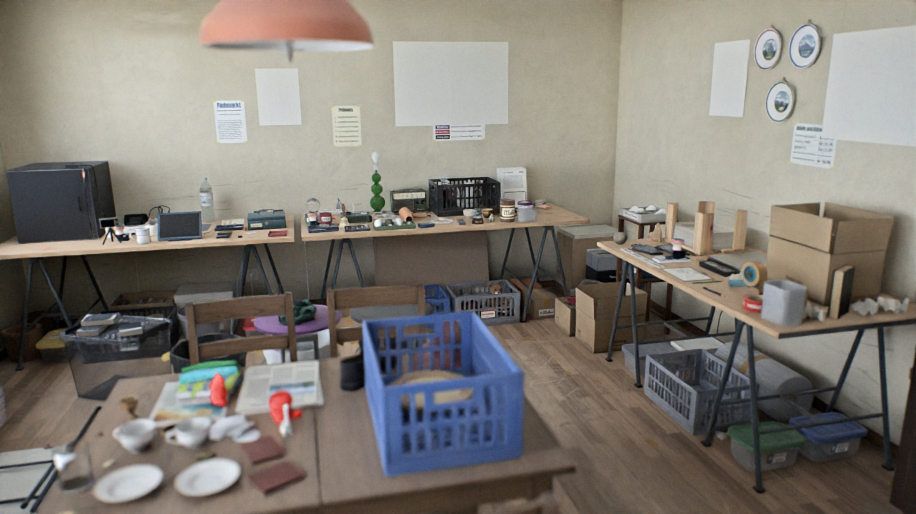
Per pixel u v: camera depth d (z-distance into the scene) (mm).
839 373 3315
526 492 1686
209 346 2492
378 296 2654
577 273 5281
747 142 3879
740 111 3917
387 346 2017
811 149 3394
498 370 1821
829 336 3363
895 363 2991
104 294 4836
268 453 1687
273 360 2868
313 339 2776
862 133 3077
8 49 4333
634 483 2840
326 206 5060
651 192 4991
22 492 2790
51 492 1549
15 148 4478
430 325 4639
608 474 2908
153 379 2153
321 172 4991
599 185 5550
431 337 2044
